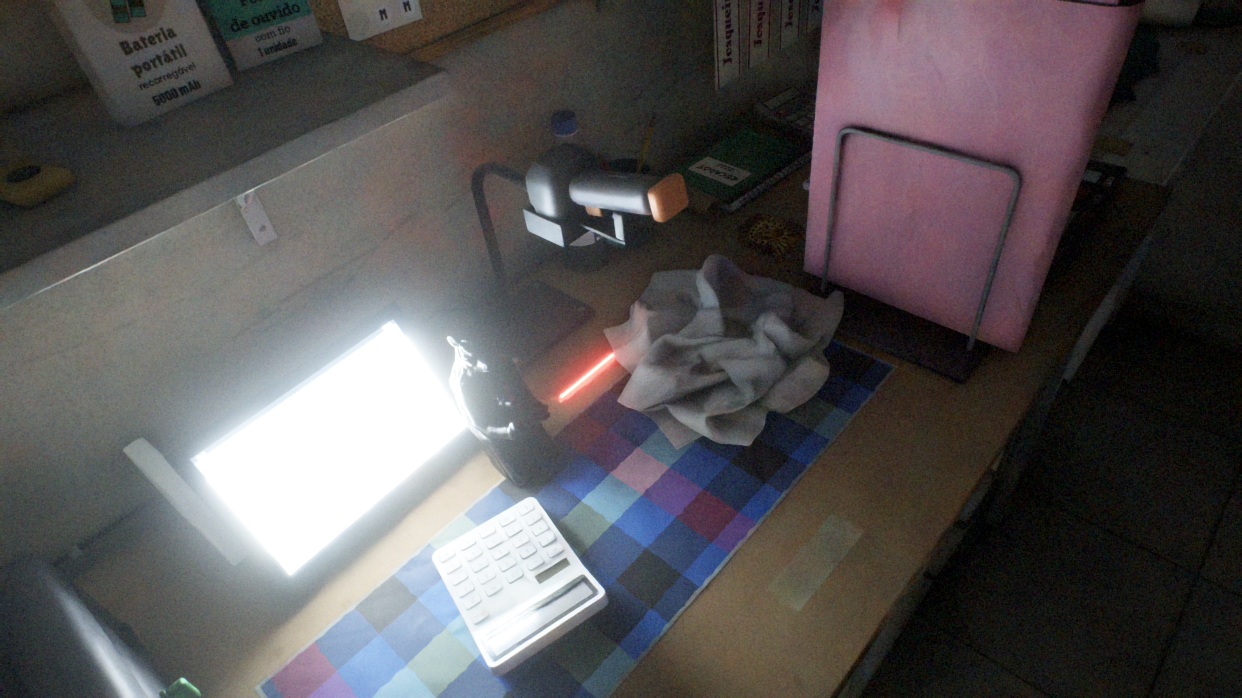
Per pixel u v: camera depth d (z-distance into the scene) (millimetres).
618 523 696
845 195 811
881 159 755
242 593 685
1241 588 1364
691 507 700
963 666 1317
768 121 1245
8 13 528
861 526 666
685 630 612
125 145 476
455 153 862
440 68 516
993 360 797
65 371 650
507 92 882
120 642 570
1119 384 1753
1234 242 1662
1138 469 1575
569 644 613
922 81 680
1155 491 1532
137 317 676
